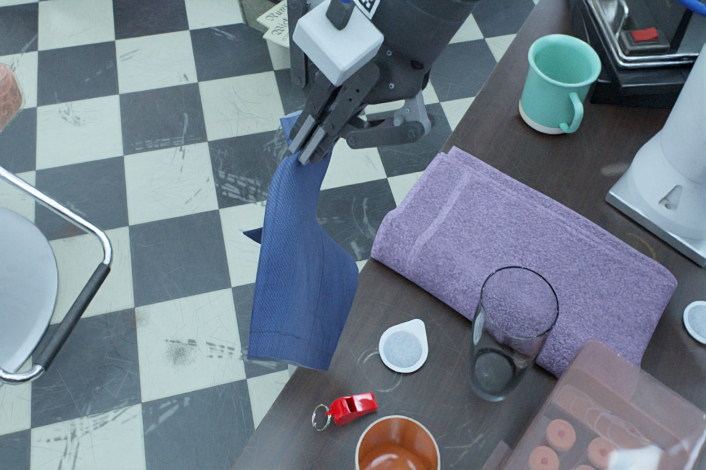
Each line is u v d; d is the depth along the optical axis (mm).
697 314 837
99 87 2113
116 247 1791
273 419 755
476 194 903
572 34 1137
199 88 2126
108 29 2263
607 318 807
